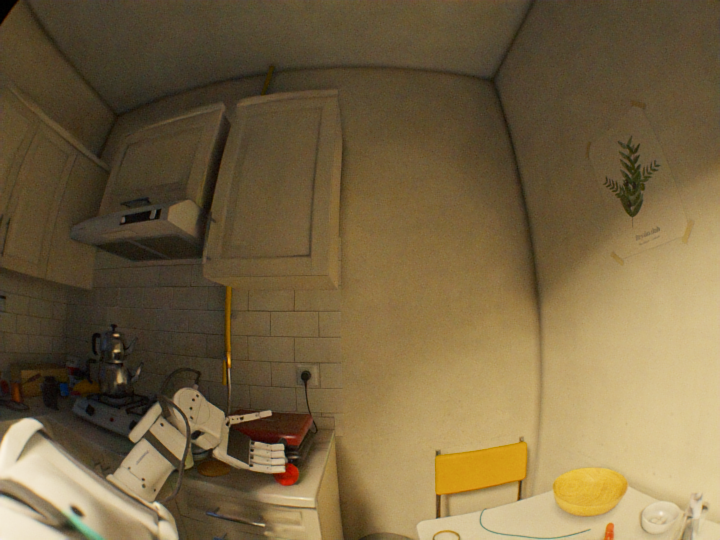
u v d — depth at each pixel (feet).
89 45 1.701
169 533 0.311
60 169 2.178
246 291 3.628
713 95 0.763
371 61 4.327
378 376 3.599
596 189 2.572
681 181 1.409
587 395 2.702
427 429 3.527
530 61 3.273
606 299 2.530
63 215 2.458
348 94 4.297
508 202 4.177
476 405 3.630
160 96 3.990
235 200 2.759
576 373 2.966
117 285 3.415
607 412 2.315
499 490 3.424
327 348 3.604
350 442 3.417
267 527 1.706
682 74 0.986
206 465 1.888
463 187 4.145
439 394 3.620
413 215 3.996
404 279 3.834
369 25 3.475
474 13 3.106
